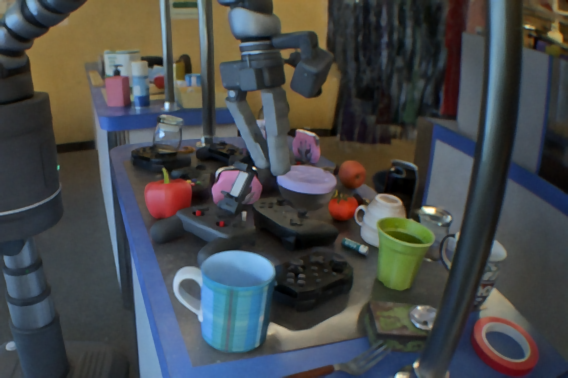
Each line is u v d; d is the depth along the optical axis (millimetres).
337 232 718
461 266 345
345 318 562
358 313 568
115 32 3974
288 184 808
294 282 579
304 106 4566
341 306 584
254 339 516
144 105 1762
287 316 576
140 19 3927
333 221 805
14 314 1377
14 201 1098
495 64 244
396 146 4553
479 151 294
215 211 753
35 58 4015
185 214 745
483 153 290
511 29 216
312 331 546
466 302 354
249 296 479
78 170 4037
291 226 700
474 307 544
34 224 1154
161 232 741
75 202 3388
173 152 1090
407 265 572
